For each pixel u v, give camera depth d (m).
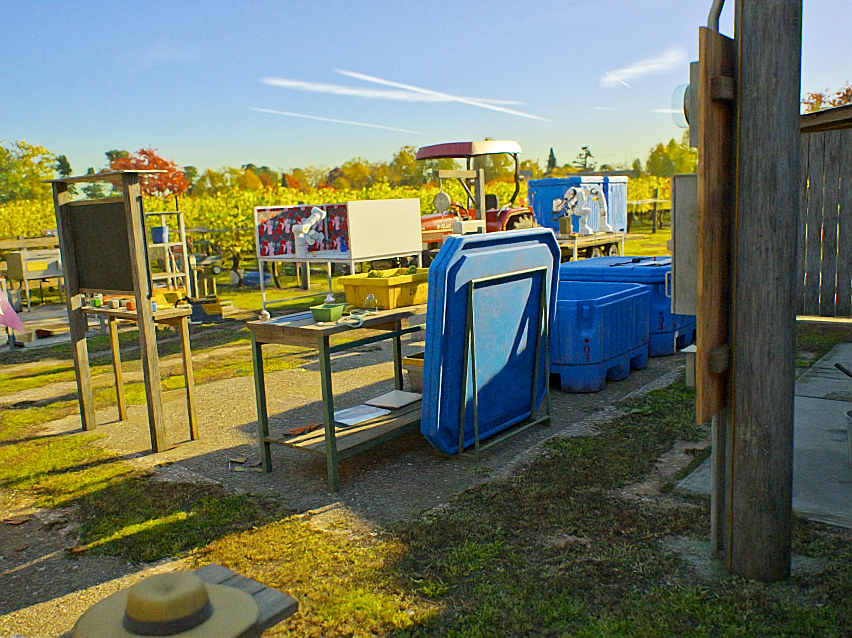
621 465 3.969
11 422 5.496
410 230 9.767
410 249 9.791
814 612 2.527
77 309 5.064
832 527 3.161
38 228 19.853
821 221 7.773
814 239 7.840
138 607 1.722
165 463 4.391
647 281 6.447
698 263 2.550
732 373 2.715
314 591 2.784
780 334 2.598
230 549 3.211
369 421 4.316
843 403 4.914
